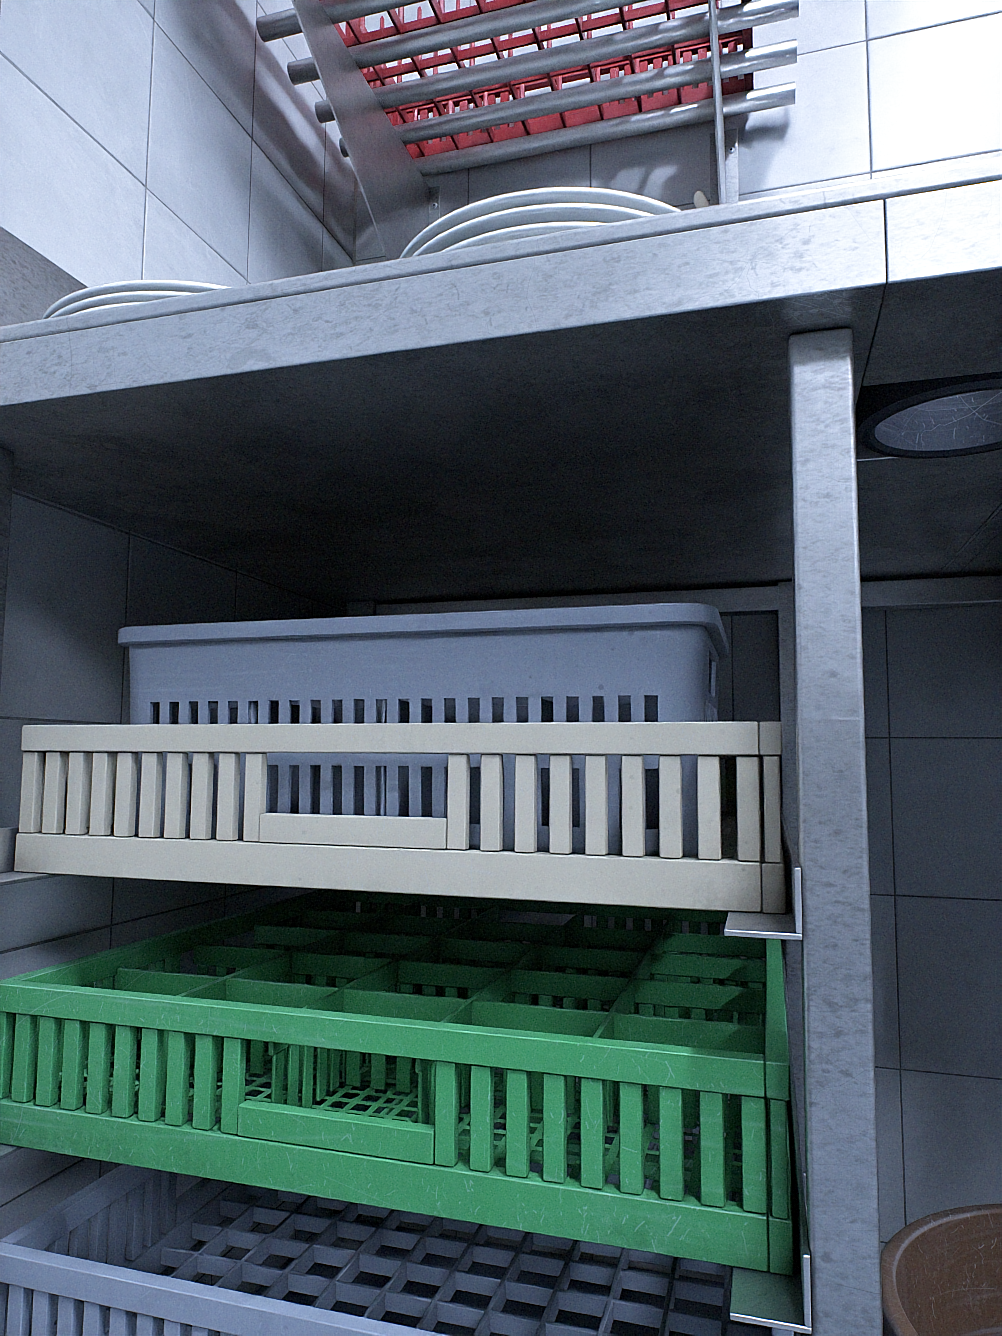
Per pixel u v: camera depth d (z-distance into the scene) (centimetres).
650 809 61.9
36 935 73.4
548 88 126.6
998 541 84.7
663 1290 68.4
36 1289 56.1
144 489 70.4
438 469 65.0
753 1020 63.3
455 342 45.3
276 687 60.7
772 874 46.2
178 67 93.7
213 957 76.3
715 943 82.6
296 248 116.9
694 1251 44.4
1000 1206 61.2
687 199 119.2
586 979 66.9
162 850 57.1
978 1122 99.6
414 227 124.3
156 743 57.9
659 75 109.9
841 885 40.9
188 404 53.4
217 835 56.2
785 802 101.3
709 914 92.2
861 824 40.9
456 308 45.4
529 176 126.3
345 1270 69.2
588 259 43.5
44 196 75.7
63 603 76.9
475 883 50.8
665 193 120.2
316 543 87.6
